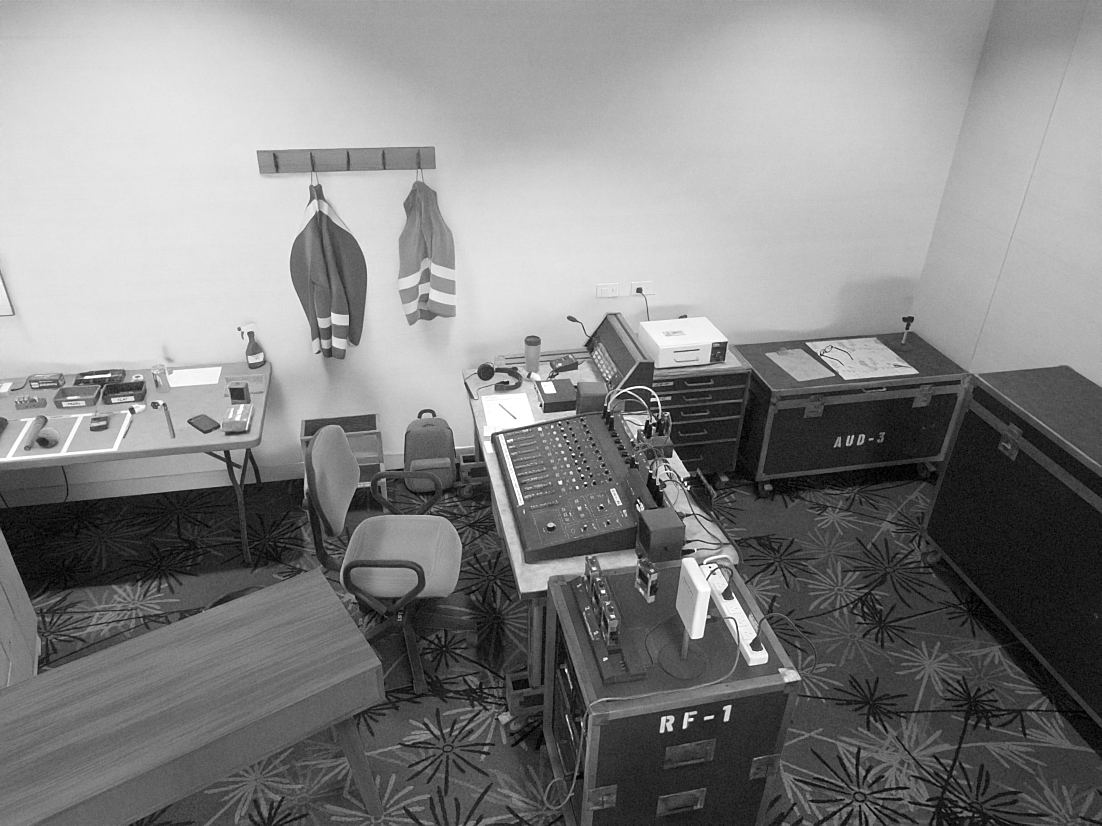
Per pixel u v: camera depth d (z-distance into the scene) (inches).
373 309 161.16
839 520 170.04
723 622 96.82
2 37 125.26
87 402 142.87
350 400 170.21
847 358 174.30
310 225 146.71
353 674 93.60
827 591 151.59
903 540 165.08
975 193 167.08
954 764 120.65
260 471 173.49
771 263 175.92
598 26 143.70
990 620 146.44
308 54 135.83
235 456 170.89
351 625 100.05
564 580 101.98
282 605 102.56
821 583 153.40
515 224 158.77
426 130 146.19
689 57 149.91
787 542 163.38
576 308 171.01
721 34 149.08
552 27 142.11
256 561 153.58
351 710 96.05
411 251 152.39
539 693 118.19
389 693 128.47
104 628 138.06
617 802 93.99
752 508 172.62
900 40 157.10
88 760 83.01
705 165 161.26
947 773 119.31
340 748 119.68
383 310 161.73
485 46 141.27
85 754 83.59
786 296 181.05
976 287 169.20
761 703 90.43
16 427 137.18
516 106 147.53
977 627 144.85
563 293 168.58
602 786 91.74
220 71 134.22
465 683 130.64
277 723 90.04
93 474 165.79
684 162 159.98
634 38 146.07
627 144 155.63
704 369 161.72
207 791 113.11
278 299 155.88
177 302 151.90
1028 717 128.37
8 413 140.87
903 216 177.27
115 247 144.53
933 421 174.94
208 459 169.84
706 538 117.46
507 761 118.74
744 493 177.13
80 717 87.39
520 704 118.59
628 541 113.73
